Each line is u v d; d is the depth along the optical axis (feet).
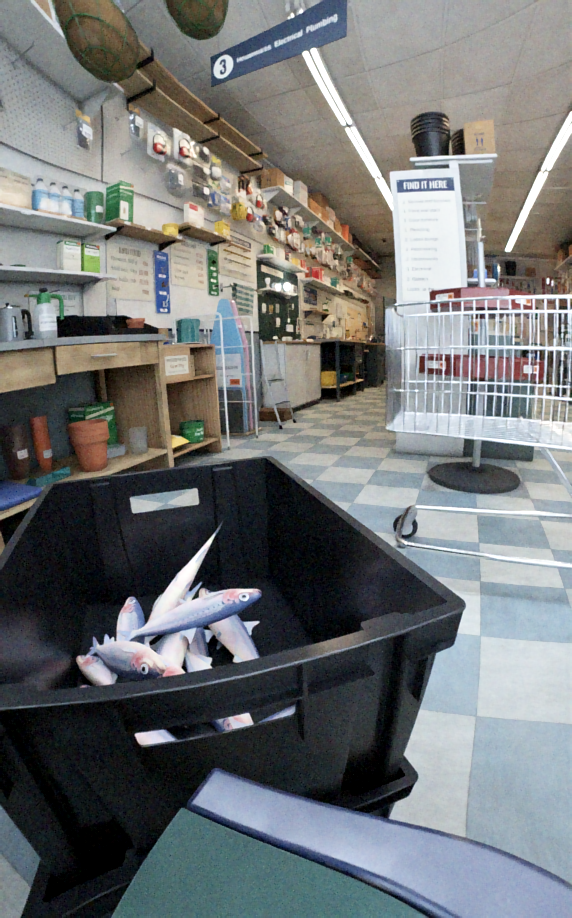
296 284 17.679
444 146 7.370
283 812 0.338
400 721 1.135
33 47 5.141
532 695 2.481
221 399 12.164
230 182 11.801
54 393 7.308
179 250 10.180
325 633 1.881
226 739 0.909
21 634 1.231
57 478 6.101
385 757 1.217
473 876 0.263
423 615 0.977
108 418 7.965
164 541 2.464
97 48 4.389
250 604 1.875
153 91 7.063
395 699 1.101
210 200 10.995
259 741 0.950
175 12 4.336
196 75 8.266
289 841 0.304
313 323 20.060
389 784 1.241
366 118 10.641
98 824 0.962
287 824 0.323
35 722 0.783
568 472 7.626
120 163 7.527
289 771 1.044
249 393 12.189
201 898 0.258
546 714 2.273
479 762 2.021
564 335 19.708
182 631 1.845
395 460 8.993
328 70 8.273
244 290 12.792
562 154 11.604
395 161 13.908
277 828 0.318
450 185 7.345
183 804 0.959
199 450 10.502
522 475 7.591
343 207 20.205
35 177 5.821
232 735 0.911
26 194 5.243
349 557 1.576
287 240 15.406
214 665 1.900
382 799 1.277
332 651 0.873
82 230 6.747
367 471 8.267
